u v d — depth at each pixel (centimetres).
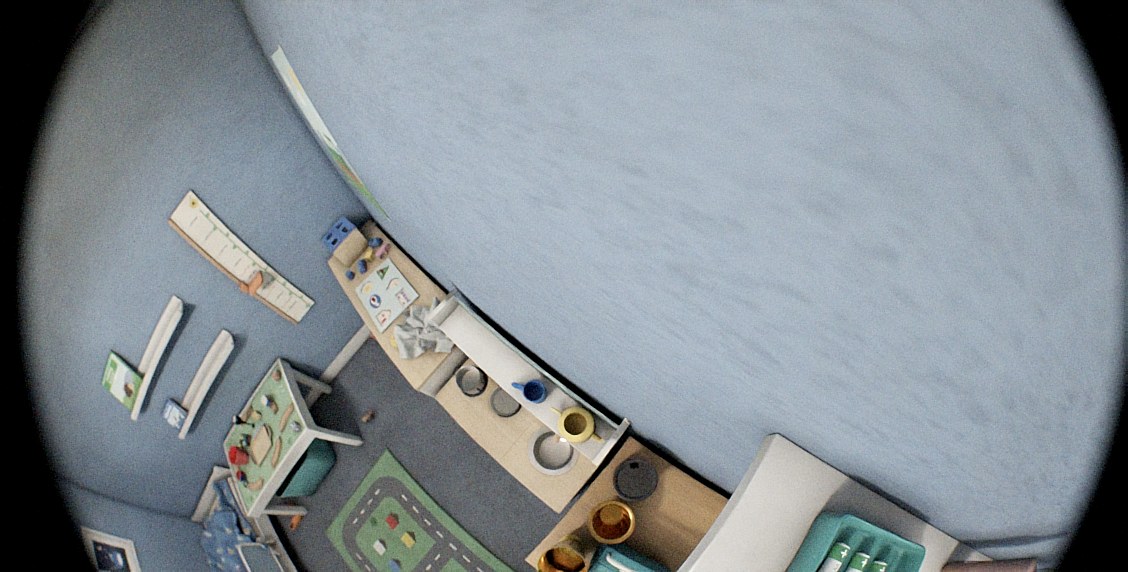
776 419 18.4
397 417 148.8
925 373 7.0
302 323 131.6
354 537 110.2
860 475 15.1
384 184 49.6
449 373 106.8
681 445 47.3
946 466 7.5
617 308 22.4
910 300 6.4
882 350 8.4
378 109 24.3
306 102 52.8
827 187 6.7
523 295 38.1
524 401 73.1
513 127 14.3
